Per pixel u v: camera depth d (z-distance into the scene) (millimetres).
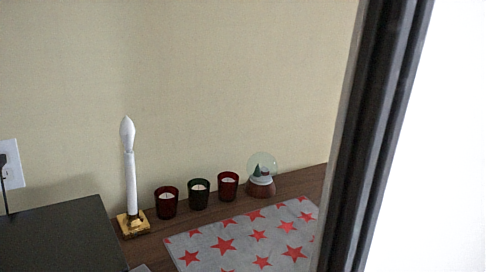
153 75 861
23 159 789
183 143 974
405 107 179
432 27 197
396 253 278
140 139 907
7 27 684
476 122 260
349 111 187
